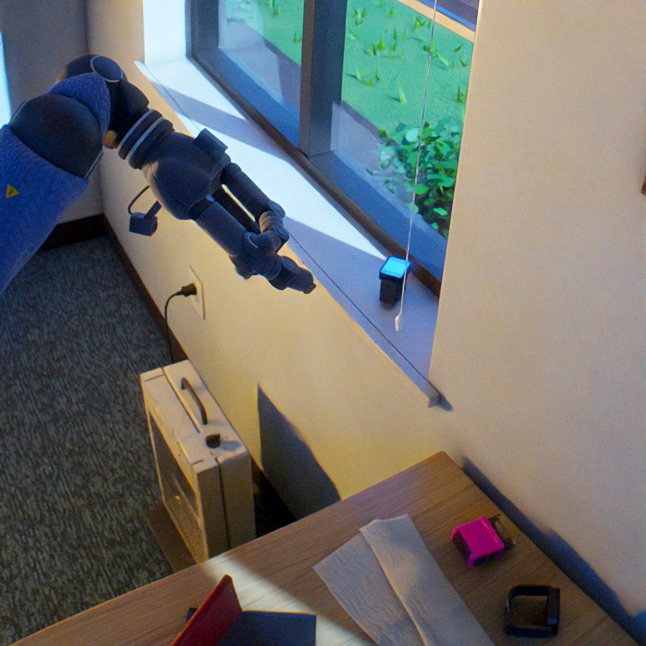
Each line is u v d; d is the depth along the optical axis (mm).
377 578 827
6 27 2288
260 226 762
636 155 715
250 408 1760
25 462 1787
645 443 748
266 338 1571
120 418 1995
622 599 802
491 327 935
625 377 762
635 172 719
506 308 906
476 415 991
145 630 721
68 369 2129
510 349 911
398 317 1111
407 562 841
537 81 808
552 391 859
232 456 1385
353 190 1462
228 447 1403
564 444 854
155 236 2158
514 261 881
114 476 1807
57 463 1807
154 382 1533
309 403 1451
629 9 697
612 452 790
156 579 1550
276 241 727
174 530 1669
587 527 839
